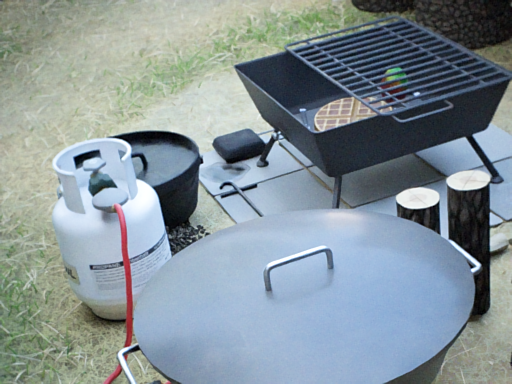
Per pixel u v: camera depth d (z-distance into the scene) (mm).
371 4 3216
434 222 1630
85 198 1829
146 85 2937
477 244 1702
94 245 1785
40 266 2126
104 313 1913
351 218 1585
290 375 1280
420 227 1565
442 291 1392
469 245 1702
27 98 2965
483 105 2052
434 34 2250
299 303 1393
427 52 2175
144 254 1829
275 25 3246
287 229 1577
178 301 1445
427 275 1423
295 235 1556
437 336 1323
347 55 2348
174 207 2086
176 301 1446
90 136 2658
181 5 3553
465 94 2004
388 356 1292
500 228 2035
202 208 2267
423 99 2285
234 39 3129
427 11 2863
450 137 2082
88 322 1932
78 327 1921
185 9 3470
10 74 3162
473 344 1727
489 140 2351
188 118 2704
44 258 2159
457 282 1417
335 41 2330
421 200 1628
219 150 2428
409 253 1476
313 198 2218
